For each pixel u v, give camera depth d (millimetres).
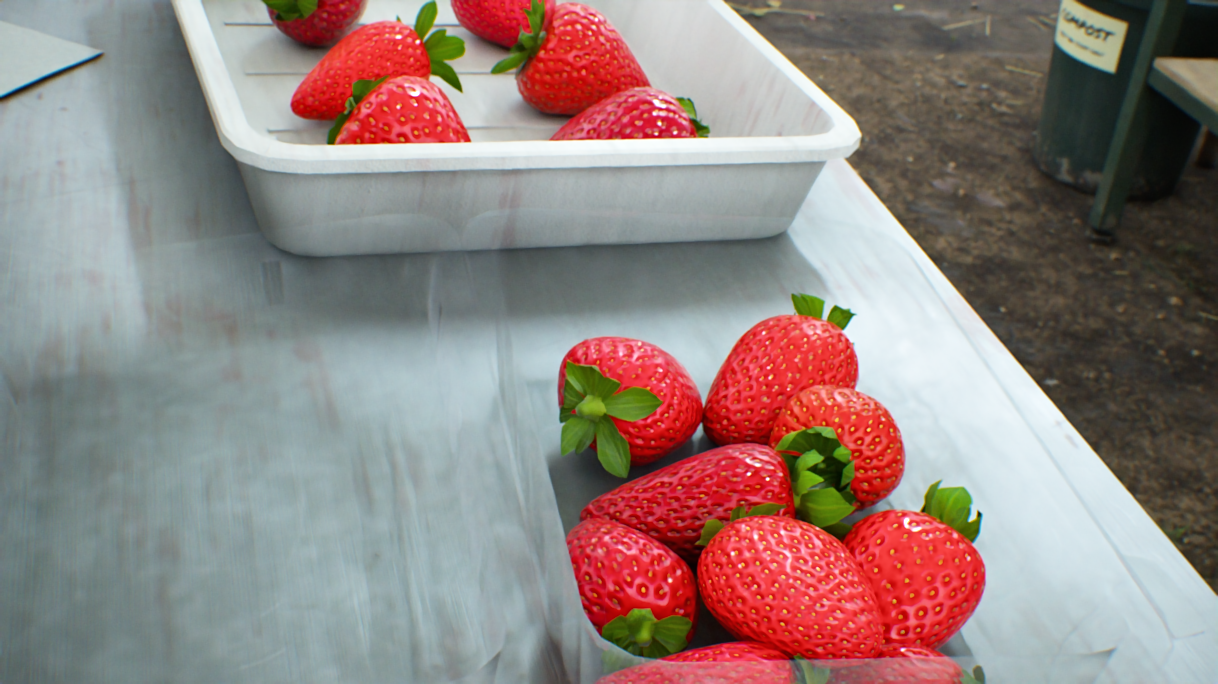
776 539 348
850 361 437
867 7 3616
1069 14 2807
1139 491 2073
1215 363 2395
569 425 417
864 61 3308
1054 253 2646
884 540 369
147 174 535
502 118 602
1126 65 2748
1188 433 2213
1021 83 3318
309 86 564
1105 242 2693
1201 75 2493
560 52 582
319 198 484
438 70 595
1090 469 454
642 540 357
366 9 682
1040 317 2448
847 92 3146
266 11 665
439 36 587
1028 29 3626
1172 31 2527
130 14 653
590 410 410
